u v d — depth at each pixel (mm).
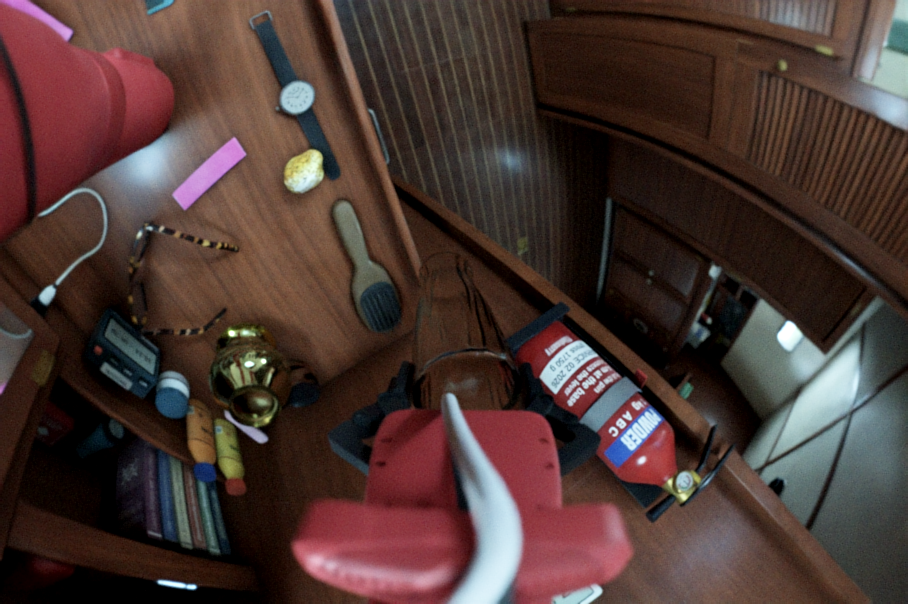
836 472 434
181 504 296
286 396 390
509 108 1270
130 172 197
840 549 227
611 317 2737
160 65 156
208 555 281
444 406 164
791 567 154
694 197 1348
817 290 813
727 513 253
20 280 127
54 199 54
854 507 268
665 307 2038
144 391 272
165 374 337
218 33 174
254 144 278
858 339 698
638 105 872
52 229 150
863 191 292
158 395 310
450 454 153
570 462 165
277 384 364
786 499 638
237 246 333
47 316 165
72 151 58
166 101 169
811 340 919
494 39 1014
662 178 1482
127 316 270
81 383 197
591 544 58
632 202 1795
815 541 143
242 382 327
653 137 950
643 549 270
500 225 1667
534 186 1628
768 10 307
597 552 57
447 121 1177
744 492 247
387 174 367
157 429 317
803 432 859
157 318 303
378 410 208
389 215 426
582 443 177
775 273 1040
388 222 436
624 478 297
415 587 57
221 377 319
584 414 338
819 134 346
